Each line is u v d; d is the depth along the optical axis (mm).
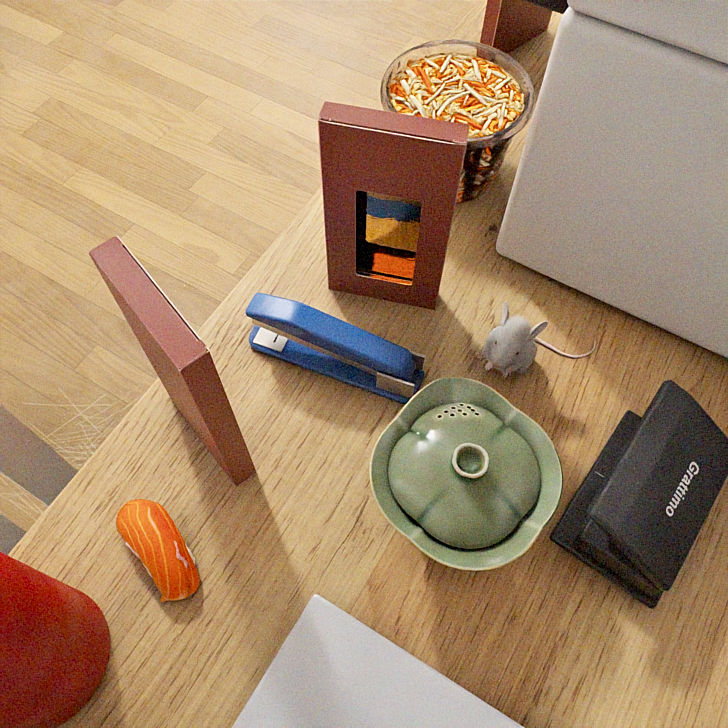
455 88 500
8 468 482
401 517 359
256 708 350
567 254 470
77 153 1587
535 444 380
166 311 301
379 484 365
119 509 420
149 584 398
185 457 438
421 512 357
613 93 359
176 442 443
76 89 1695
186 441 443
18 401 1269
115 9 1856
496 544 357
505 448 369
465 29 657
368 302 498
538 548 411
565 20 344
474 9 672
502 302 499
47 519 417
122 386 1287
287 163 1577
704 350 481
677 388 393
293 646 365
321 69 1741
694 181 373
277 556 407
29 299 1383
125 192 1528
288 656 363
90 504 422
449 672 377
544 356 477
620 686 374
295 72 1735
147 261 1433
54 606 316
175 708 367
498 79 509
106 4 1867
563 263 480
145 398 458
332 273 484
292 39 1800
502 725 346
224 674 375
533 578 402
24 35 1798
